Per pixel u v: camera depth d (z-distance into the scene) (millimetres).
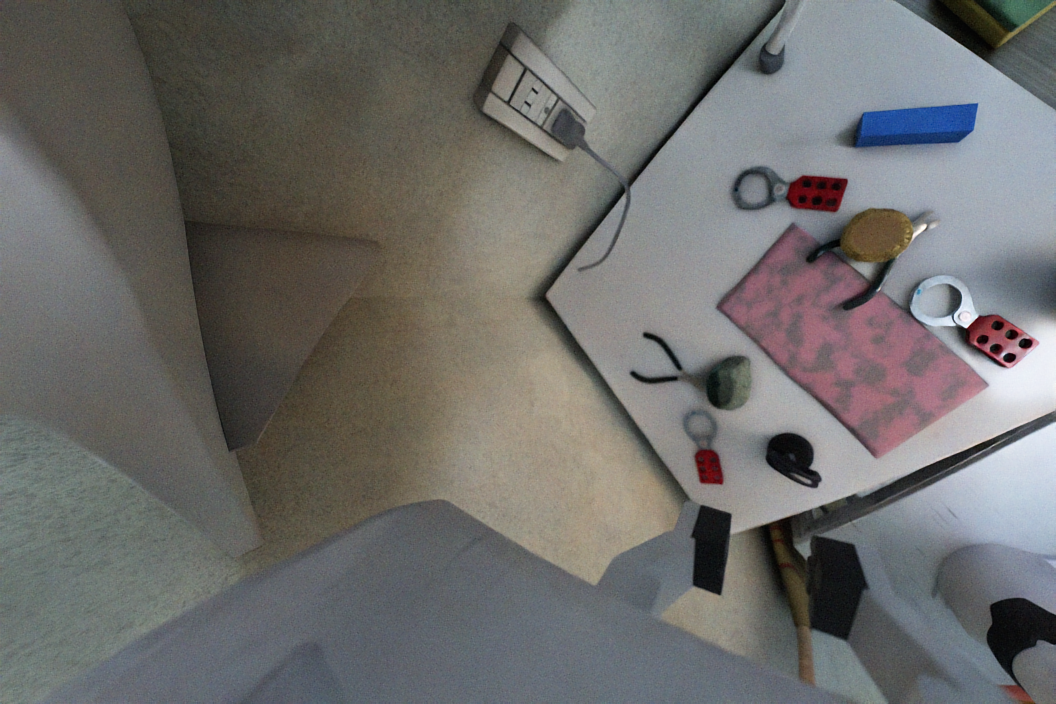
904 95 245
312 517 190
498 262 439
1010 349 231
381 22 155
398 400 289
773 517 390
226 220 182
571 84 250
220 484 84
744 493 407
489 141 272
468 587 52
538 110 253
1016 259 224
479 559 59
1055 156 198
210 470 75
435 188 279
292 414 217
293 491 190
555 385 475
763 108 313
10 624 101
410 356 329
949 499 377
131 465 55
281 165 181
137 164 52
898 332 284
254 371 151
